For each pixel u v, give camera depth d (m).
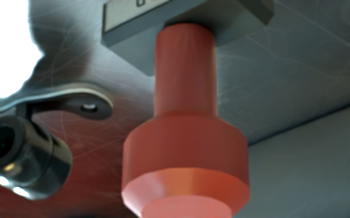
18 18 0.260
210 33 0.234
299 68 0.285
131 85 0.295
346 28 0.265
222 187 0.202
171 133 0.203
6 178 0.281
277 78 0.291
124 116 0.314
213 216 0.211
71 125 0.320
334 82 0.293
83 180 0.362
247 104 0.306
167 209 0.207
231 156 0.205
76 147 0.335
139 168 0.204
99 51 0.276
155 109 0.223
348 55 0.278
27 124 0.283
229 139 0.207
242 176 0.206
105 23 0.245
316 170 0.297
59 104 0.300
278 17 0.260
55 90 0.298
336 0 0.253
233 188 0.204
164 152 0.201
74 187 0.368
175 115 0.207
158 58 0.230
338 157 0.293
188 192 0.200
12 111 0.304
